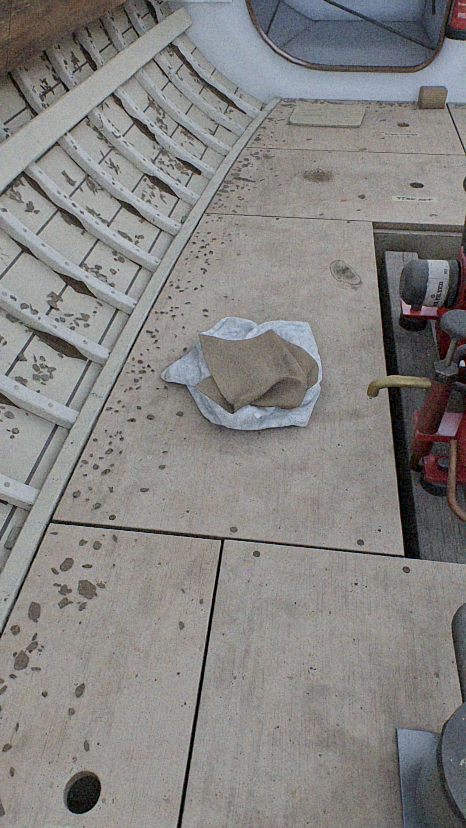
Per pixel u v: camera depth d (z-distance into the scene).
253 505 0.742
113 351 0.959
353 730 0.558
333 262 1.152
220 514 0.733
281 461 0.793
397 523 0.721
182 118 1.521
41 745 0.551
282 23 2.196
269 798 0.520
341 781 0.529
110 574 0.675
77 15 0.980
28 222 1.032
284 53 1.757
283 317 1.025
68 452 0.805
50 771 0.536
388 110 1.750
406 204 1.323
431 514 0.785
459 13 1.579
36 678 0.594
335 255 1.170
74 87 1.192
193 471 0.782
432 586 0.662
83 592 0.658
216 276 1.120
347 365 0.932
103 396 0.885
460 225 1.255
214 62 1.802
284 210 1.308
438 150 1.535
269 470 0.782
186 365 0.888
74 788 0.586
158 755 0.544
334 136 1.612
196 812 0.513
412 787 0.521
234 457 0.799
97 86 1.255
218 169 1.461
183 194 1.357
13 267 0.967
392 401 1.019
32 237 0.997
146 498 0.751
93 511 0.738
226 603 0.649
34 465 0.813
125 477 0.776
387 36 2.144
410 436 0.885
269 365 0.866
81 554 0.694
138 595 0.657
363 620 0.634
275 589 0.660
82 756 0.545
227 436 0.826
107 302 1.058
